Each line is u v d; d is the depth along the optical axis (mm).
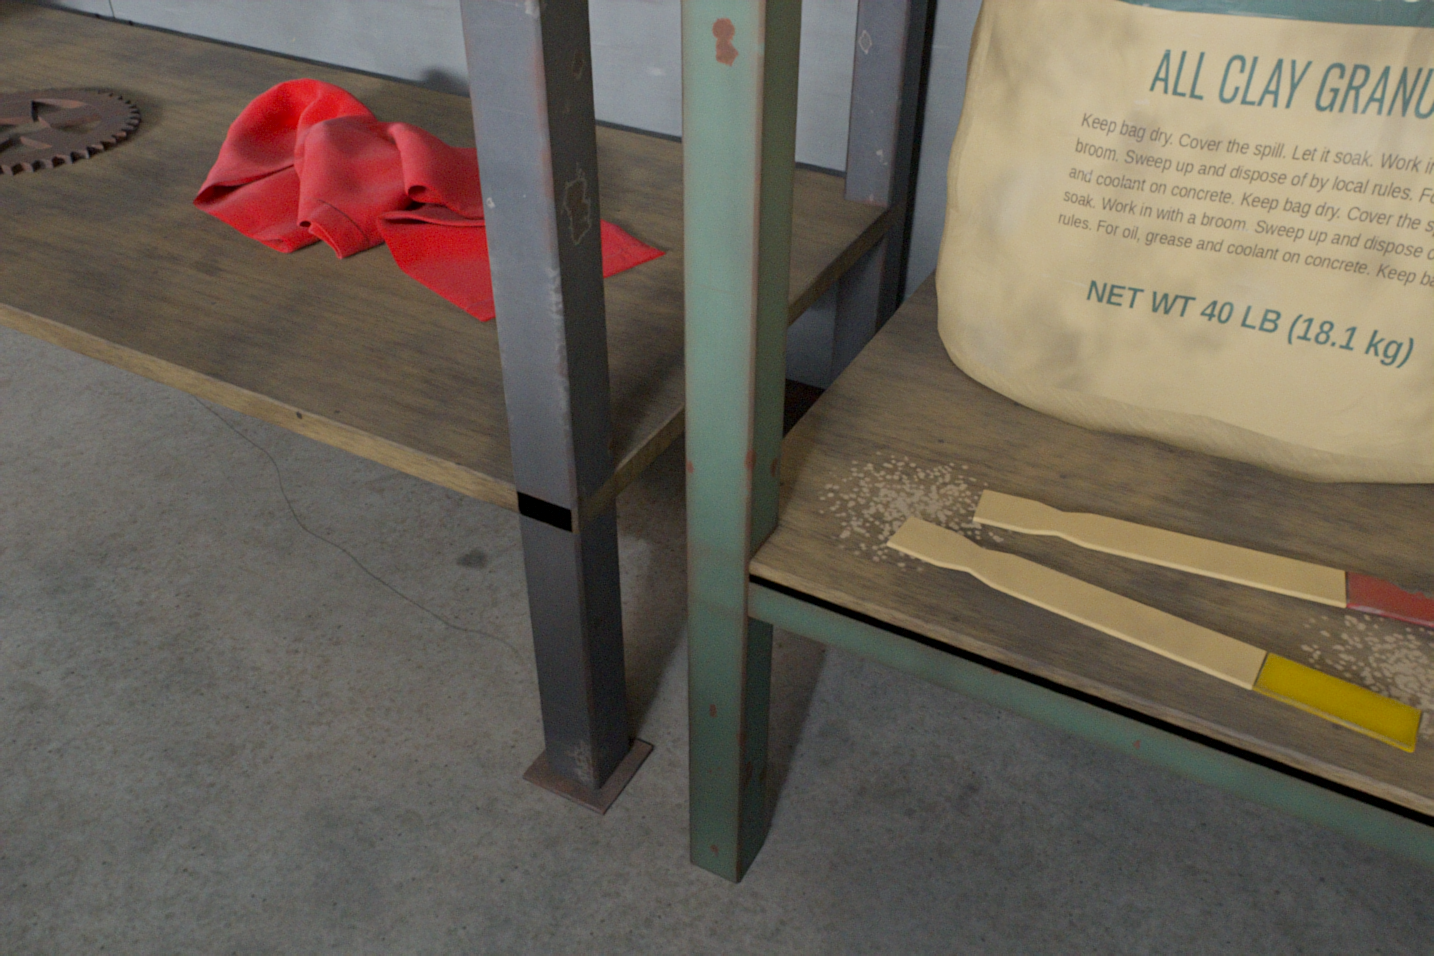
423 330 869
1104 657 583
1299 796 546
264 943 763
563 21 558
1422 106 558
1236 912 790
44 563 1053
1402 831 530
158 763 877
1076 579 624
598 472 716
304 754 886
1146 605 613
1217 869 817
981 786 871
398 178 1007
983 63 651
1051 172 640
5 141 1129
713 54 488
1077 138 623
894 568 634
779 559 638
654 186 1083
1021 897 797
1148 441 732
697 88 500
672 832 835
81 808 844
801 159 1151
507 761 883
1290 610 612
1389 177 578
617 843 827
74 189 1060
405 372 822
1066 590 617
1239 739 546
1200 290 644
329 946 762
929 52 1038
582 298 643
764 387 583
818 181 1097
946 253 724
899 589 620
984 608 610
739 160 508
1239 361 660
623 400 798
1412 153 569
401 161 1025
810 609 633
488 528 1101
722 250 537
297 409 785
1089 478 700
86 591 1025
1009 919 784
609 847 824
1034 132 636
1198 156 598
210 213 988
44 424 1226
